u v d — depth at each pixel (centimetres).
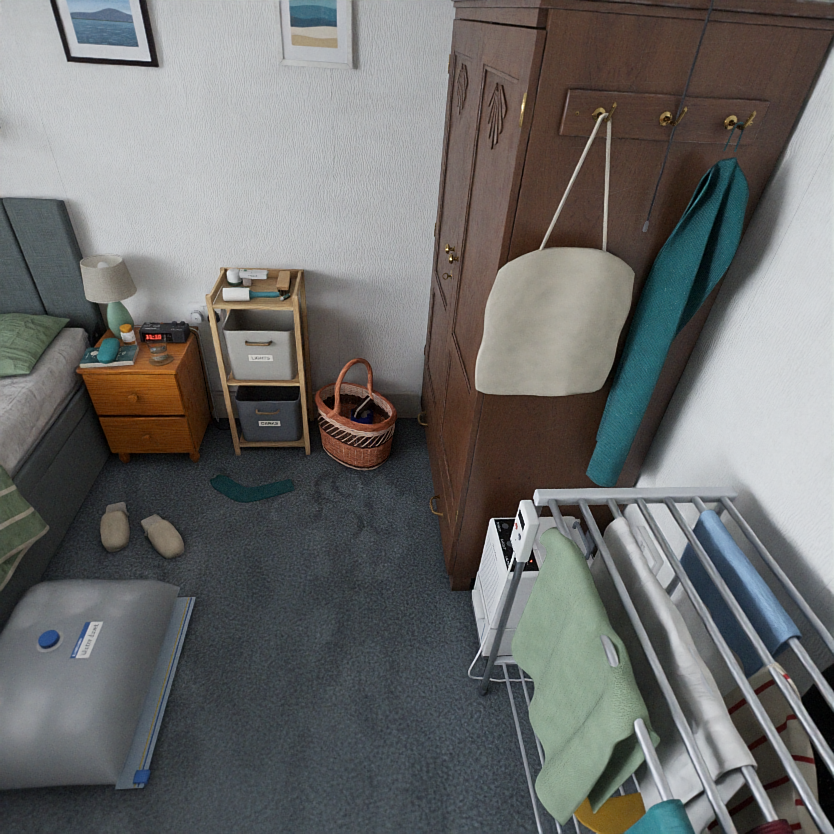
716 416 136.7
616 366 144.9
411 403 284.4
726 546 108.7
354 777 153.1
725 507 119.4
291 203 218.2
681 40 99.6
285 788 150.0
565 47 98.8
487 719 168.0
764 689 90.8
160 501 231.8
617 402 146.2
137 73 187.2
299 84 193.0
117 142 199.8
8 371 194.0
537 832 145.4
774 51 101.9
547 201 116.0
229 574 204.5
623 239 122.7
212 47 184.3
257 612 192.6
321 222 223.9
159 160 204.7
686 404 149.3
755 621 100.3
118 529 210.0
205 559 209.3
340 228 226.1
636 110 105.1
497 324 126.7
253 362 228.5
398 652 183.7
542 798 106.8
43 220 207.8
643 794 102.0
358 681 175.0
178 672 173.9
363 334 258.3
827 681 91.0
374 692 172.5
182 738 158.5
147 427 232.9
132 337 225.4
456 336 183.0
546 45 98.4
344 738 161.1
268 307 211.5
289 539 219.6
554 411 153.0
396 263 237.5
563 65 100.6
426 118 203.0
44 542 195.3
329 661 179.8
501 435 157.1
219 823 142.7
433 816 146.8
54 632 151.3
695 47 100.5
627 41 99.0
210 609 192.4
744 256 126.7
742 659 104.1
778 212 116.4
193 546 213.9
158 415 246.0
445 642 187.7
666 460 159.1
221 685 171.4
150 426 232.7
